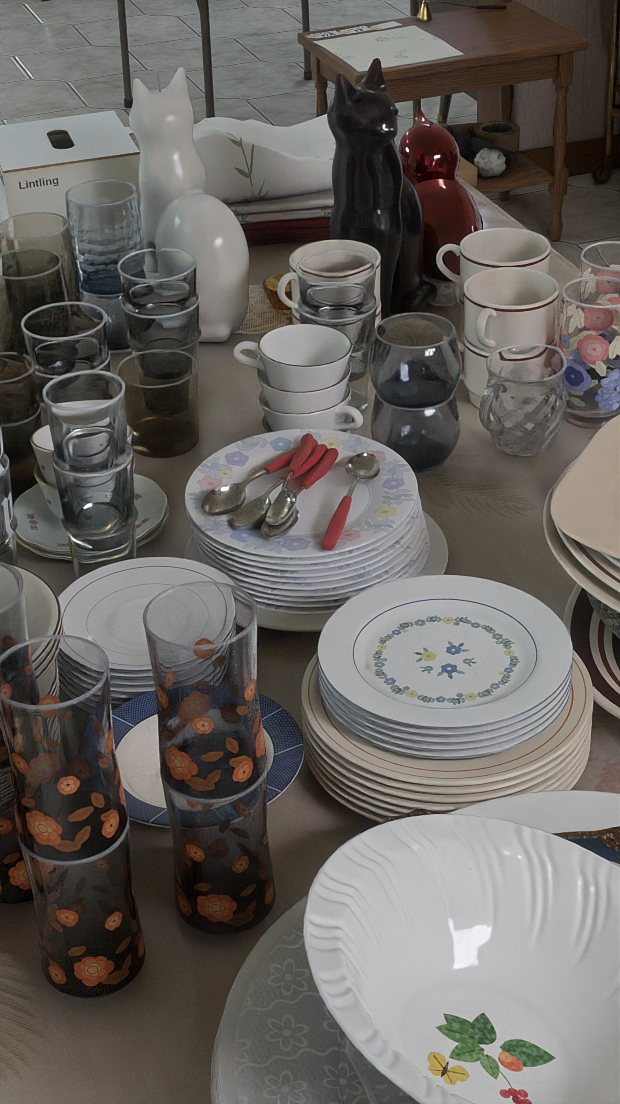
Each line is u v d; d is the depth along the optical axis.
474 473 1.634
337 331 1.589
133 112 1.822
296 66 5.179
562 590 1.464
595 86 4.231
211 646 1.318
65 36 5.542
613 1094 0.909
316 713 1.236
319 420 1.567
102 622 1.366
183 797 1.245
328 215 2.102
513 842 0.997
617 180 4.297
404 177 1.880
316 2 5.769
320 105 3.897
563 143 3.854
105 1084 1.039
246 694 1.289
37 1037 1.072
